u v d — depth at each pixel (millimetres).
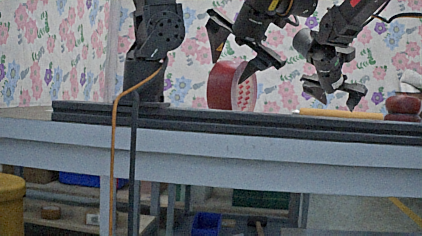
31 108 952
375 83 1452
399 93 1256
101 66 1498
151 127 657
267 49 802
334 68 1001
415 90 1342
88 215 2025
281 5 749
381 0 885
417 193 609
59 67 1181
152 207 2283
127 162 660
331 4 1461
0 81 897
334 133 624
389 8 1436
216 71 860
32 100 1045
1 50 890
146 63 655
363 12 906
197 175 648
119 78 1559
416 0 1422
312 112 1176
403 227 2838
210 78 858
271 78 1495
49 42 1109
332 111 1162
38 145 678
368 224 2921
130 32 1549
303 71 1481
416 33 1427
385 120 668
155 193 2279
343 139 622
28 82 1019
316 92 1117
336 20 943
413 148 598
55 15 1127
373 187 617
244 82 923
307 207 1852
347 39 970
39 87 1076
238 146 629
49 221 2012
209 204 2603
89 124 657
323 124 625
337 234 1064
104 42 1507
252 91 920
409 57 1434
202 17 1516
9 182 1776
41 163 678
